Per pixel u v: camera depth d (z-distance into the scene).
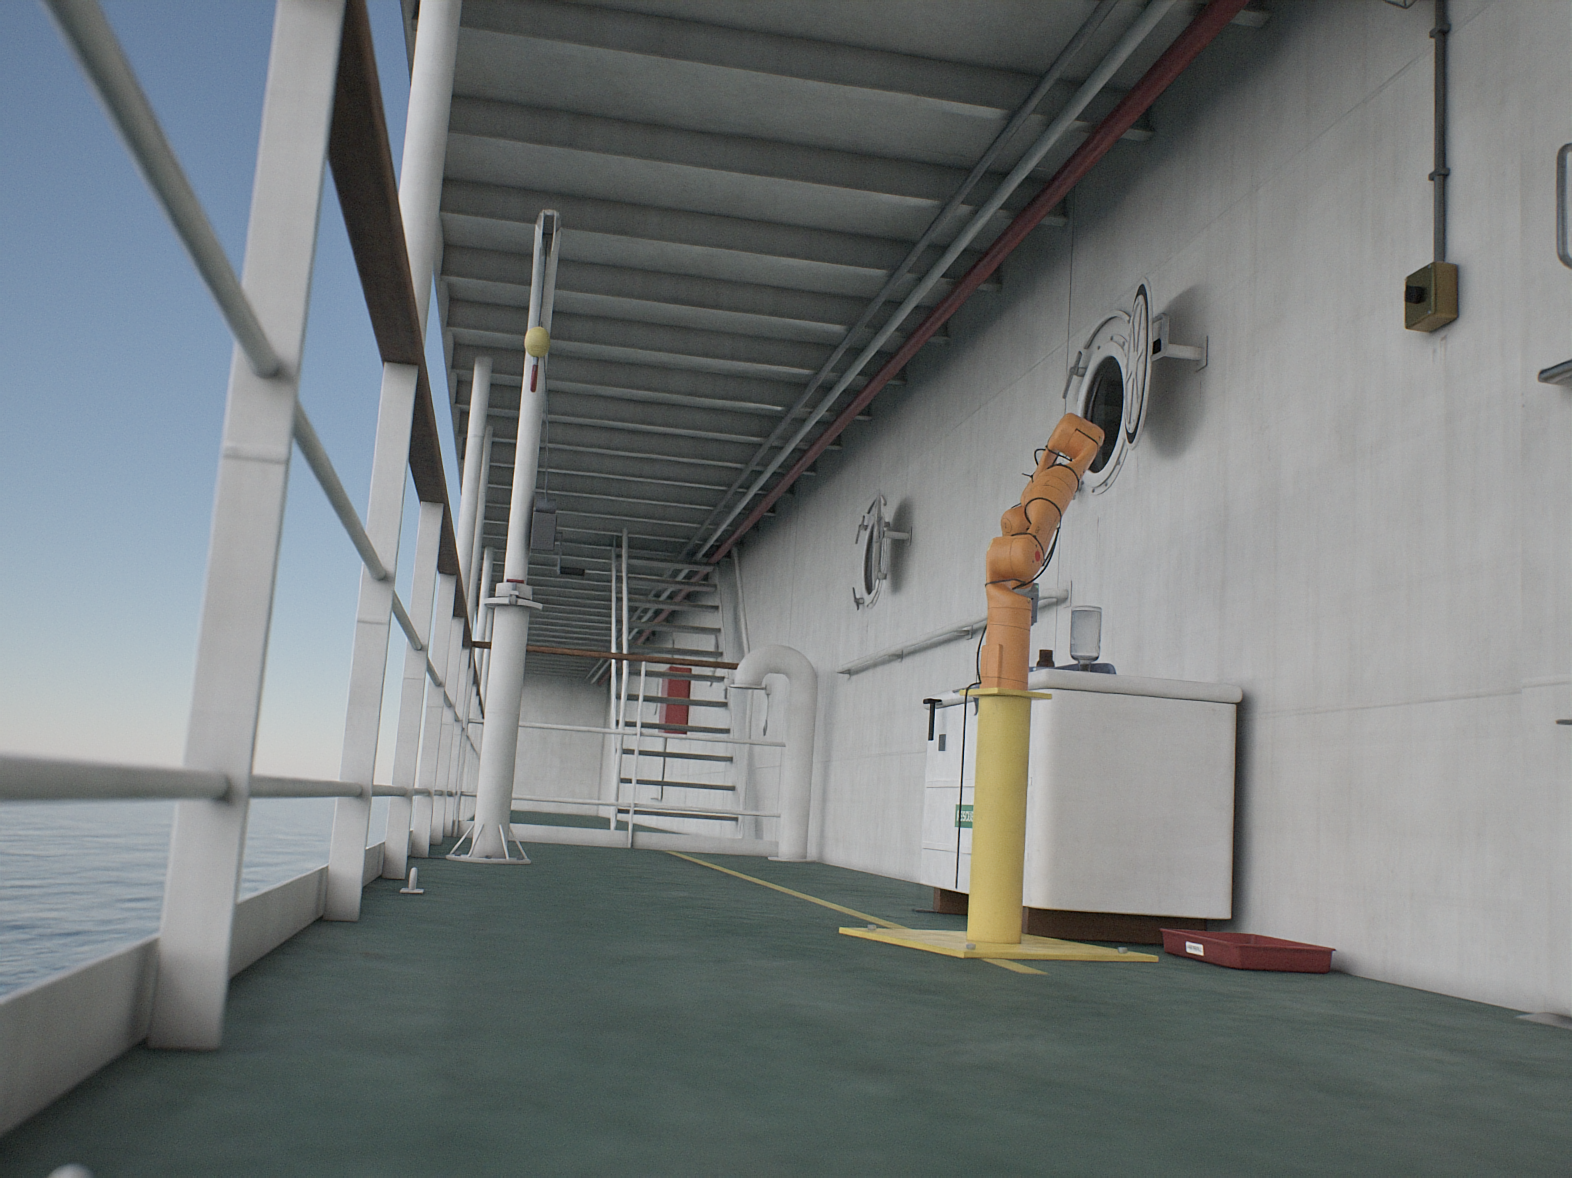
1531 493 2.591
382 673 2.784
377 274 2.377
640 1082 1.345
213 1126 1.065
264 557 1.420
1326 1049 1.889
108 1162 0.948
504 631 5.601
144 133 0.915
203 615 1.403
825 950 2.802
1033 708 3.555
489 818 5.499
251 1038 1.435
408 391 2.861
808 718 8.120
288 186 1.470
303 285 1.460
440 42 2.935
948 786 4.154
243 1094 1.179
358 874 2.730
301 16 1.495
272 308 1.452
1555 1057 1.965
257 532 1.422
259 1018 1.557
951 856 4.080
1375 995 2.658
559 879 4.630
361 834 2.740
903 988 2.252
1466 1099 1.569
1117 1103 1.405
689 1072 1.413
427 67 2.923
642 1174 1.012
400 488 2.835
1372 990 2.752
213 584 1.408
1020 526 3.727
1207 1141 1.255
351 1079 1.269
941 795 4.225
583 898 3.812
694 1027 1.705
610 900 3.807
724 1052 1.544
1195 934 3.349
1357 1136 1.323
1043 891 3.434
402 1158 1.010
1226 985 2.654
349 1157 1.003
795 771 8.069
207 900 1.371
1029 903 3.459
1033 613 3.853
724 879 5.384
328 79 1.492
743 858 7.927
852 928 3.234
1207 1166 1.158
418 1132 1.090
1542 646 2.527
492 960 2.249
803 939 3.017
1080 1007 2.163
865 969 2.498
